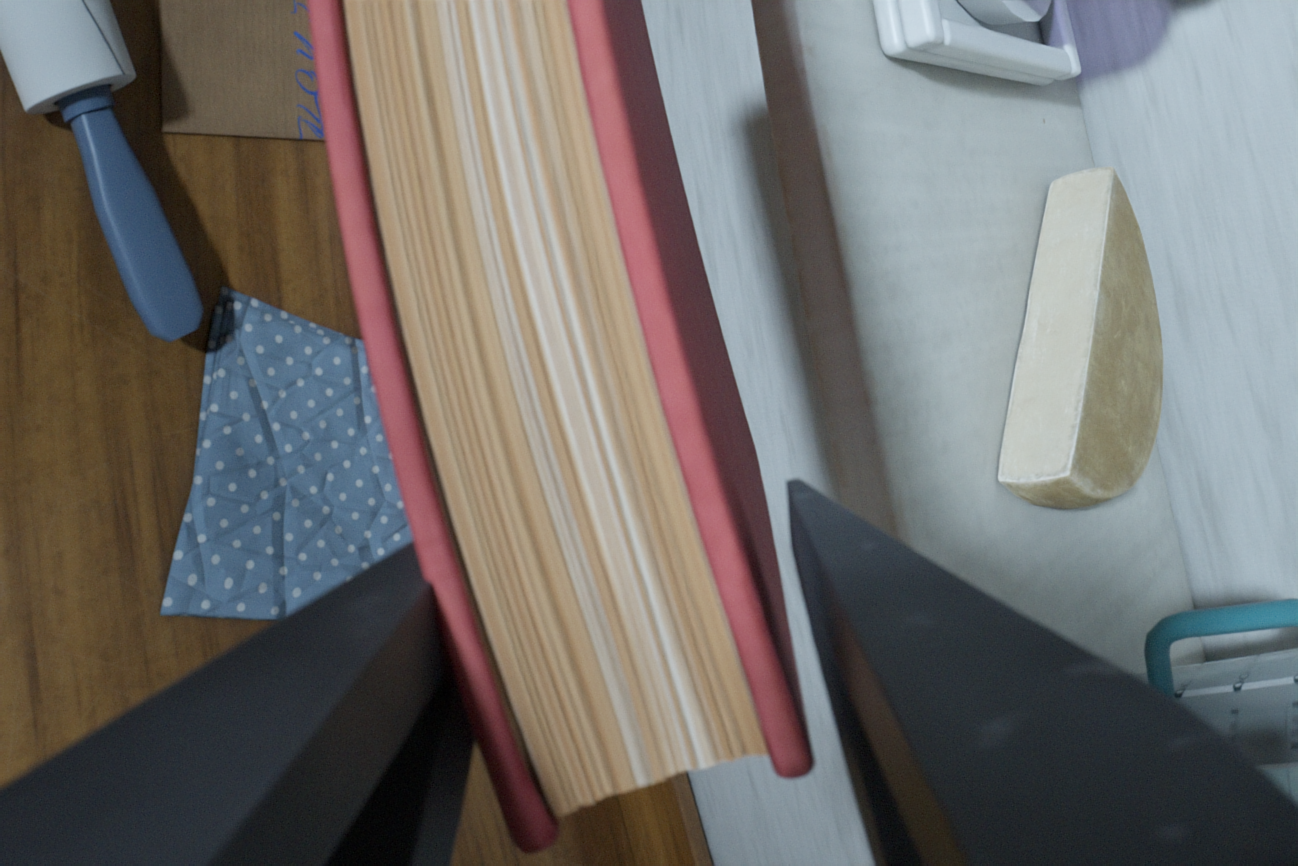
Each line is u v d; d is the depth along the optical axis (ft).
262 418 1.491
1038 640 0.251
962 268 1.176
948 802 0.187
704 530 0.294
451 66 0.304
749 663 0.290
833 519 0.329
